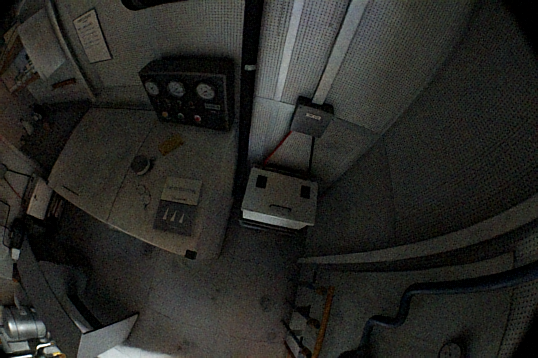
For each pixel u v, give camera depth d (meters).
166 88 0.559
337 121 0.713
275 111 0.753
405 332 0.261
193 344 1.025
